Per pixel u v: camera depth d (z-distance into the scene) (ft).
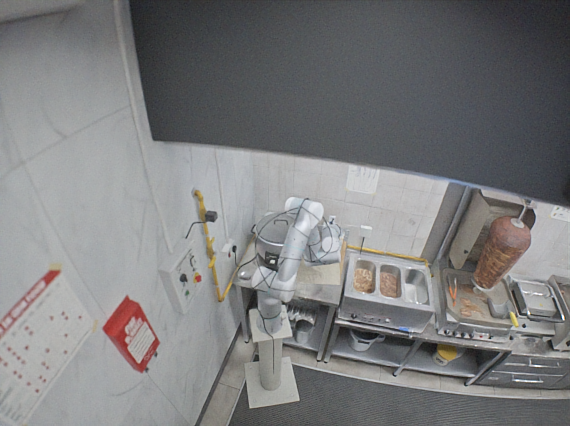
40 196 2.019
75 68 2.056
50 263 2.194
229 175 5.893
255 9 2.169
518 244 4.456
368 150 2.649
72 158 2.276
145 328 3.543
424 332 5.830
